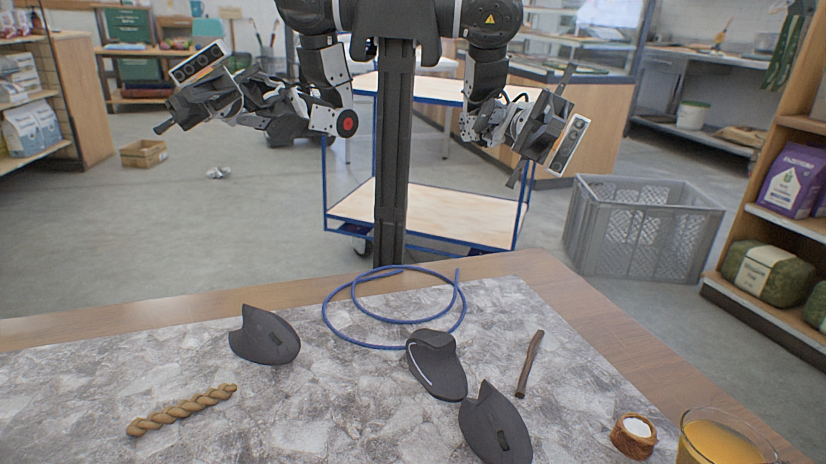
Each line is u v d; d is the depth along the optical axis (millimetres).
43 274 2093
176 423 560
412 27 762
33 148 2817
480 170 3763
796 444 1479
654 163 4222
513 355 704
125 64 6110
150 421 540
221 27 4968
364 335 726
